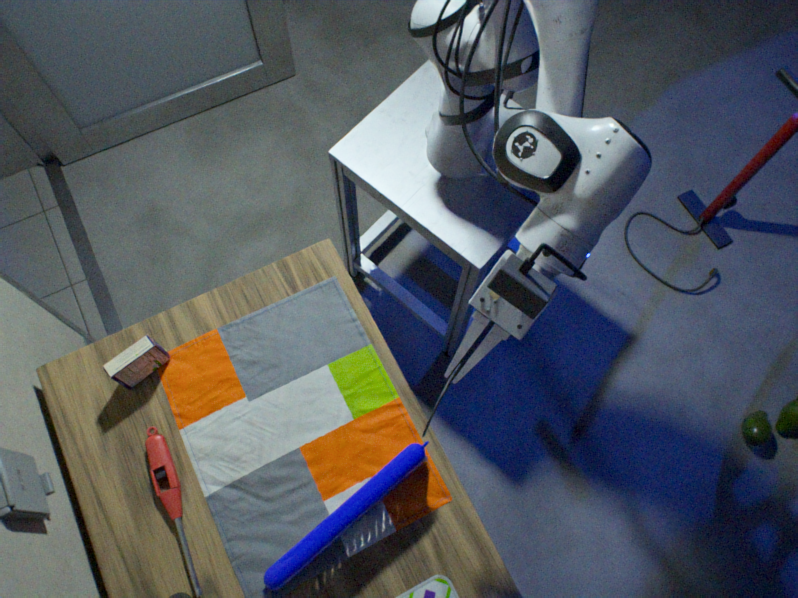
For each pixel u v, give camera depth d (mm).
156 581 987
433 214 1386
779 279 2056
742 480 1826
